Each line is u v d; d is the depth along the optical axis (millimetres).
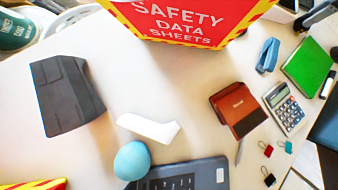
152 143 254
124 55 278
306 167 1088
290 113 329
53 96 185
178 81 293
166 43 306
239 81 329
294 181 306
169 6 150
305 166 1088
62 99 186
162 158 253
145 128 228
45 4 580
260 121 235
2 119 212
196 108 289
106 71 263
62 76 192
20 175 203
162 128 239
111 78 262
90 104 207
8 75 226
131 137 248
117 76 266
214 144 281
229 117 240
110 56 271
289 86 363
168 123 254
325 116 425
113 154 236
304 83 356
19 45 424
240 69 338
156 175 232
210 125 288
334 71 398
